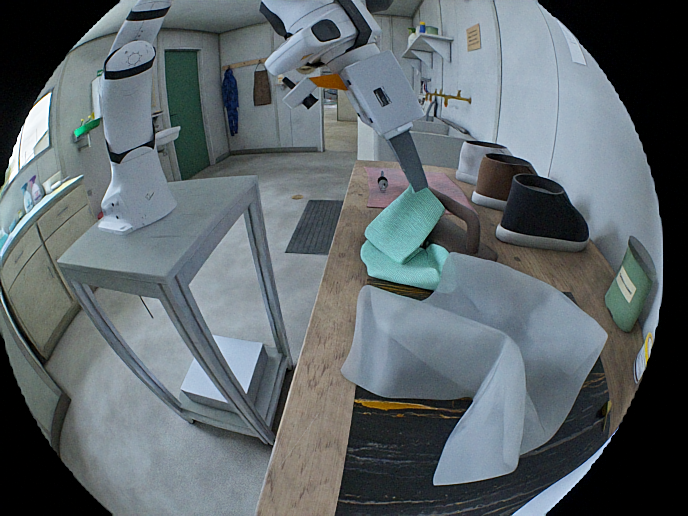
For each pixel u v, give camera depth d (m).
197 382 0.815
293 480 0.146
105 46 1.108
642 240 0.199
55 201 1.029
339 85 0.238
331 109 11.382
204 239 0.436
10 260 0.583
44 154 1.014
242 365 0.887
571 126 0.419
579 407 0.144
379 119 0.217
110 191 0.417
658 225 0.110
